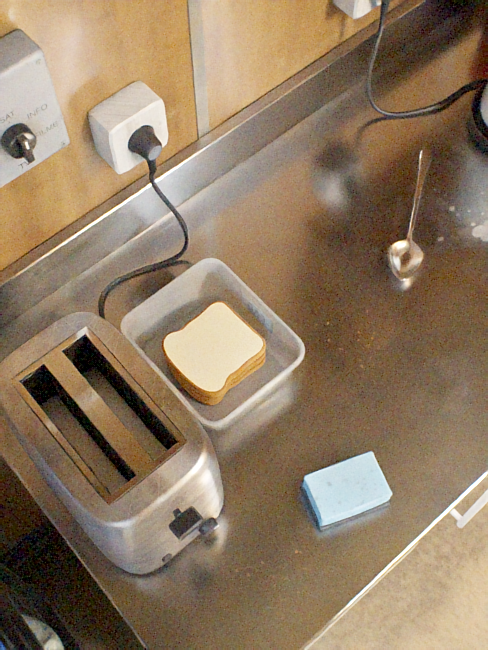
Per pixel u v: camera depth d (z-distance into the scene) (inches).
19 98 32.07
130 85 38.58
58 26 33.31
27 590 60.65
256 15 41.62
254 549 38.62
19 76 31.27
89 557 38.60
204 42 40.32
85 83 36.67
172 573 38.18
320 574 38.03
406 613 70.85
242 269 45.83
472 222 47.00
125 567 36.73
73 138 38.71
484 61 52.77
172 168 44.78
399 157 49.28
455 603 71.15
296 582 37.89
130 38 36.61
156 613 37.37
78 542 38.94
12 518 65.90
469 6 55.12
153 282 45.55
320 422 41.51
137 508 32.06
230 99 45.30
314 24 45.75
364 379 42.57
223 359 41.39
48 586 72.49
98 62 36.30
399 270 45.29
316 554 38.46
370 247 46.34
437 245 46.32
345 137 50.08
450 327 43.88
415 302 44.63
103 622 70.99
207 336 42.02
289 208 47.70
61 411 36.99
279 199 48.02
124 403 37.11
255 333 42.04
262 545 38.70
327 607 37.35
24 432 33.62
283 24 43.75
